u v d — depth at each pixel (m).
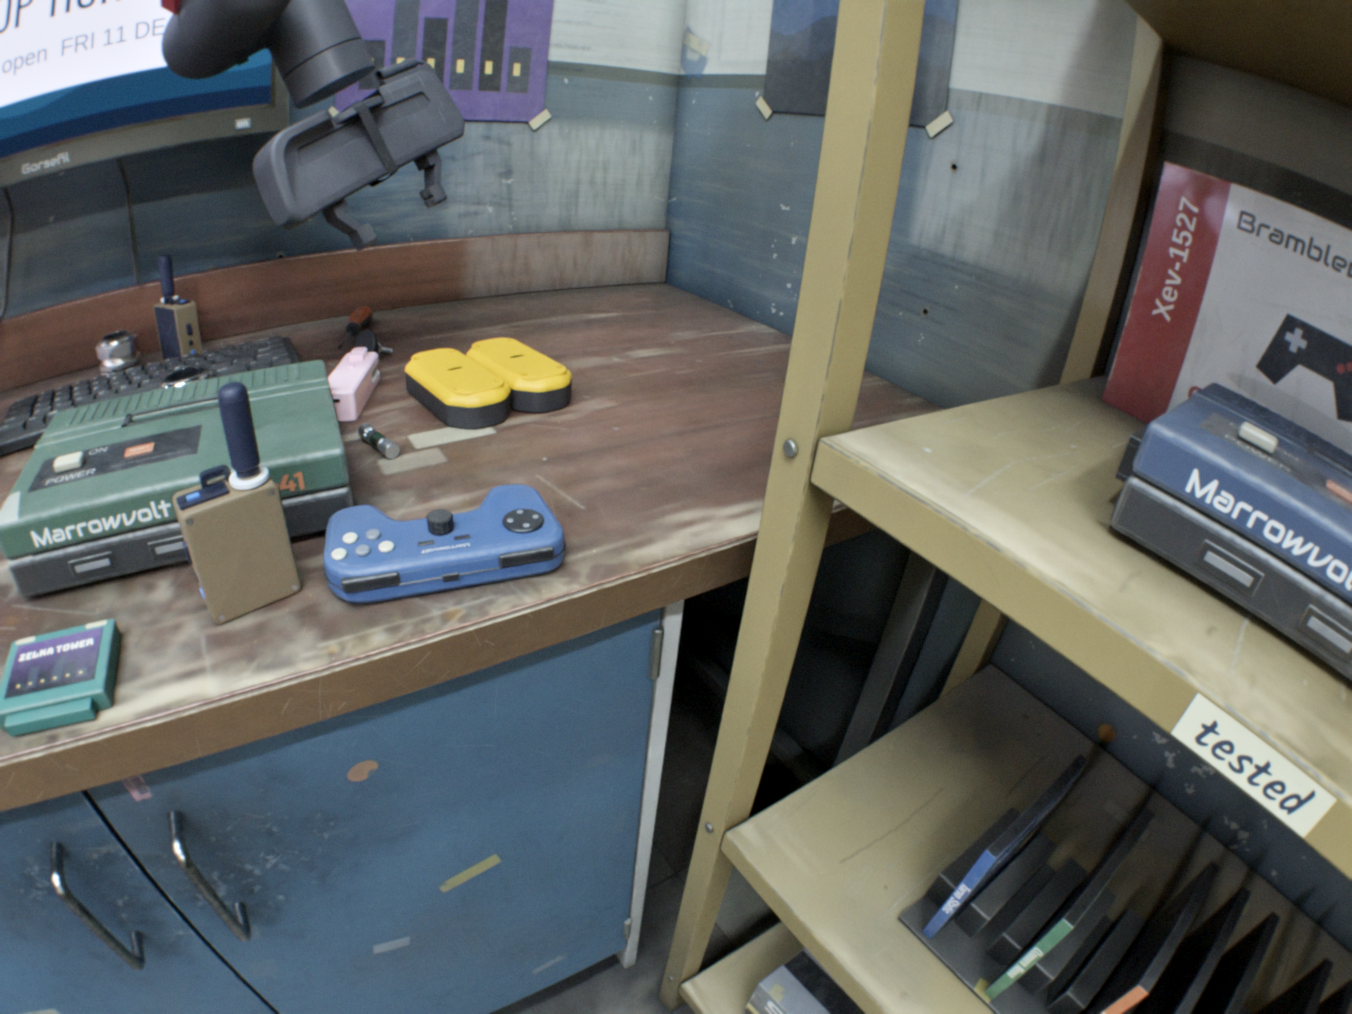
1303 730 0.182
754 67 0.831
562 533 0.414
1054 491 0.330
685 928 0.668
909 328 0.753
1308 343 0.328
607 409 0.637
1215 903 0.453
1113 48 0.452
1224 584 0.247
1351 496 0.223
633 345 0.810
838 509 0.517
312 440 0.406
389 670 0.347
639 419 0.624
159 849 0.335
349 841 0.431
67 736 0.250
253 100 0.533
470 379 0.587
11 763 0.226
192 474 0.357
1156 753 0.584
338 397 0.560
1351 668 0.196
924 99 0.639
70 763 0.249
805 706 1.080
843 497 0.349
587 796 0.568
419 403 0.617
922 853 0.529
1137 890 0.480
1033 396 0.466
